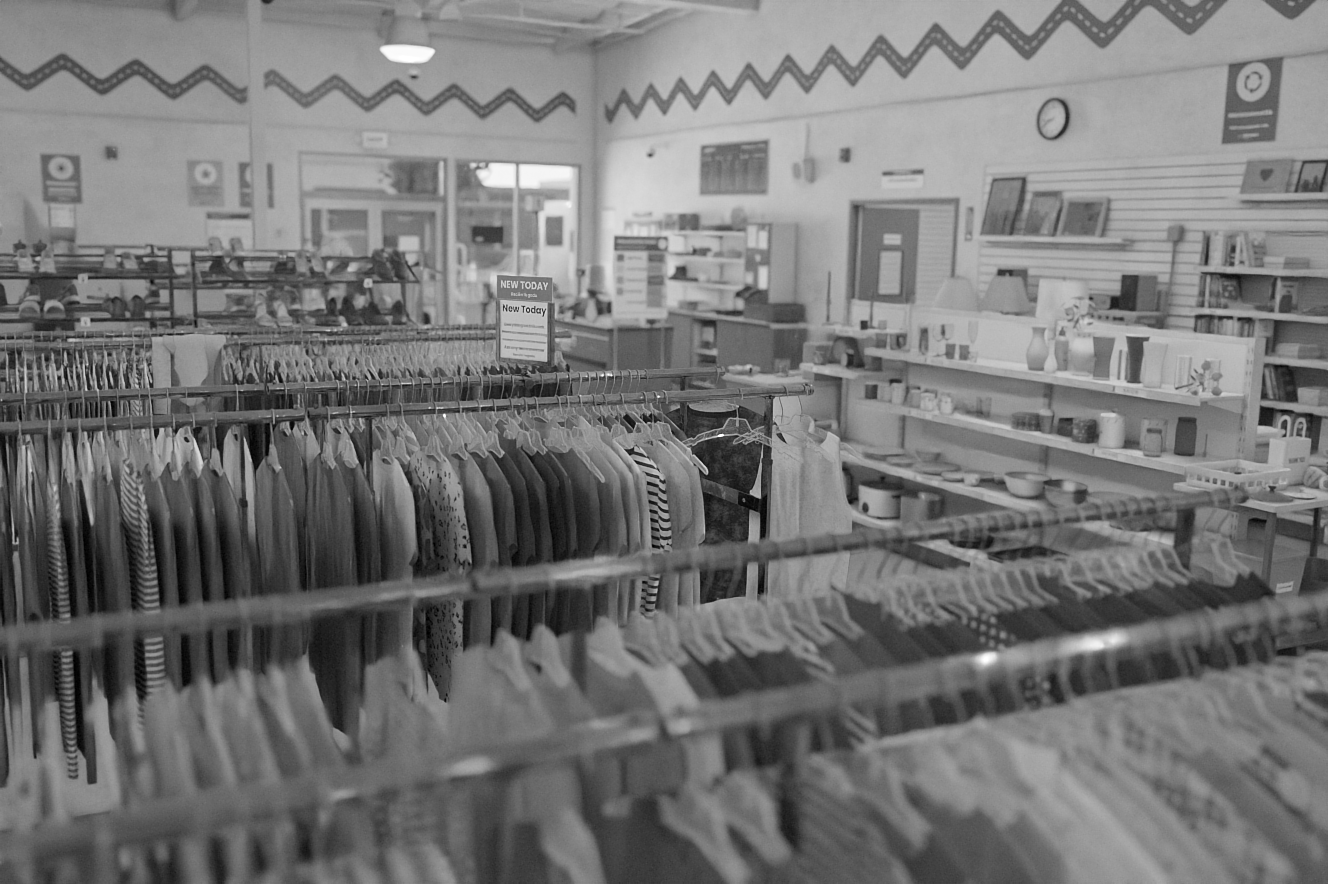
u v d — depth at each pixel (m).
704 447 4.285
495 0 15.116
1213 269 8.303
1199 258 8.835
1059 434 6.351
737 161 14.267
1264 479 5.282
